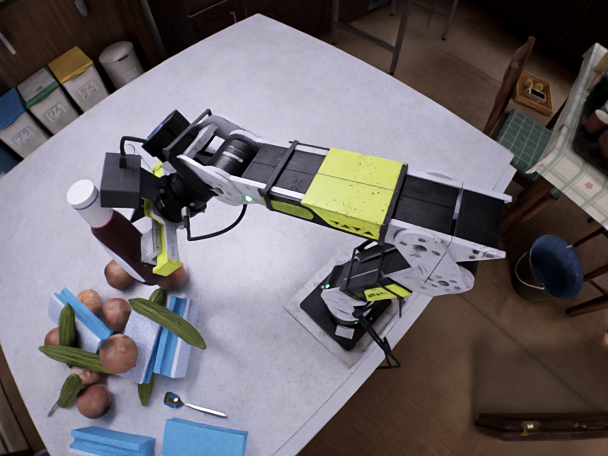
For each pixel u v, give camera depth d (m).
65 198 0.780
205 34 1.528
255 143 0.318
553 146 0.859
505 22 2.679
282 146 0.303
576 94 0.994
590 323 1.260
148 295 0.654
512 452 1.019
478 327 1.287
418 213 0.237
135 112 0.939
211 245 0.713
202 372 0.580
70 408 0.526
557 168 0.854
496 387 1.157
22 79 1.481
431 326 1.298
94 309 0.598
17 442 0.990
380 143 0.856
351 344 0.586
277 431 0.530
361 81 0.989
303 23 2.024
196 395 0.558
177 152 0.322
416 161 0.828
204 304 0.648
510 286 1.372
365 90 0.966
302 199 0.261
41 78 1.427
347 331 0.598
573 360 1.183
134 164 0.338
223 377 0.577
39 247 0.706
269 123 0.893
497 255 0.203
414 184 0.252
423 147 0.852
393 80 0.996
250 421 0.538
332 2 2.070
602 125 0.802
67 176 0.819
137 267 0.431
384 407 1.144
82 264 0.686
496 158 0.840
